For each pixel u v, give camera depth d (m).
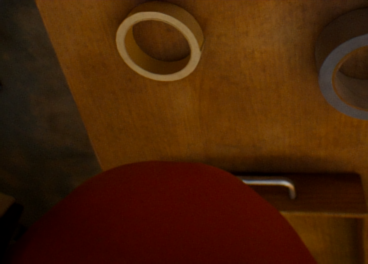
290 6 0.348
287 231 0.058
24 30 1.515
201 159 0.493
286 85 0.401
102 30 0.403
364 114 0.345
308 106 0.411
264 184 0.436
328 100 0.343
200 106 0.440
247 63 0.393
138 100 0.453
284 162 0.468
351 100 0.346
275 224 0.056
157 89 0.437
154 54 0.409
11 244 2.339
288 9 0.351
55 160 1.983
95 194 0.053
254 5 0.354
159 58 0.411
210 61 0.401
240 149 0.469
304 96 0.405
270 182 0.433
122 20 0.391
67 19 0.403
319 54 0.341
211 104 0.435
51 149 1.935
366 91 0.363
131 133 0.489
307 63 0.380
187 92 0.431
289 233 0.058
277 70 0.392
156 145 0.493
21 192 2.228
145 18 0.355
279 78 0.397
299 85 0.398
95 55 0.424
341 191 0.439
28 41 1.544
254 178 0.440
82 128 1.796
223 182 0.058
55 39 0.422
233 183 0.060
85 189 0.056
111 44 0.411
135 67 0.391
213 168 0.064
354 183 0.445
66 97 1.694
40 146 1.937
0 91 1.750
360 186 0.440
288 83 0.399
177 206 0.051
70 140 1.865
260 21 0.363
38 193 2.200
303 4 0.345
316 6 0.344
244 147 0.466
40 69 1.623
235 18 0.366
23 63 1.621
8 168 2.107
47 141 1.903
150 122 0.471
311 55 0.374
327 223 0.507
